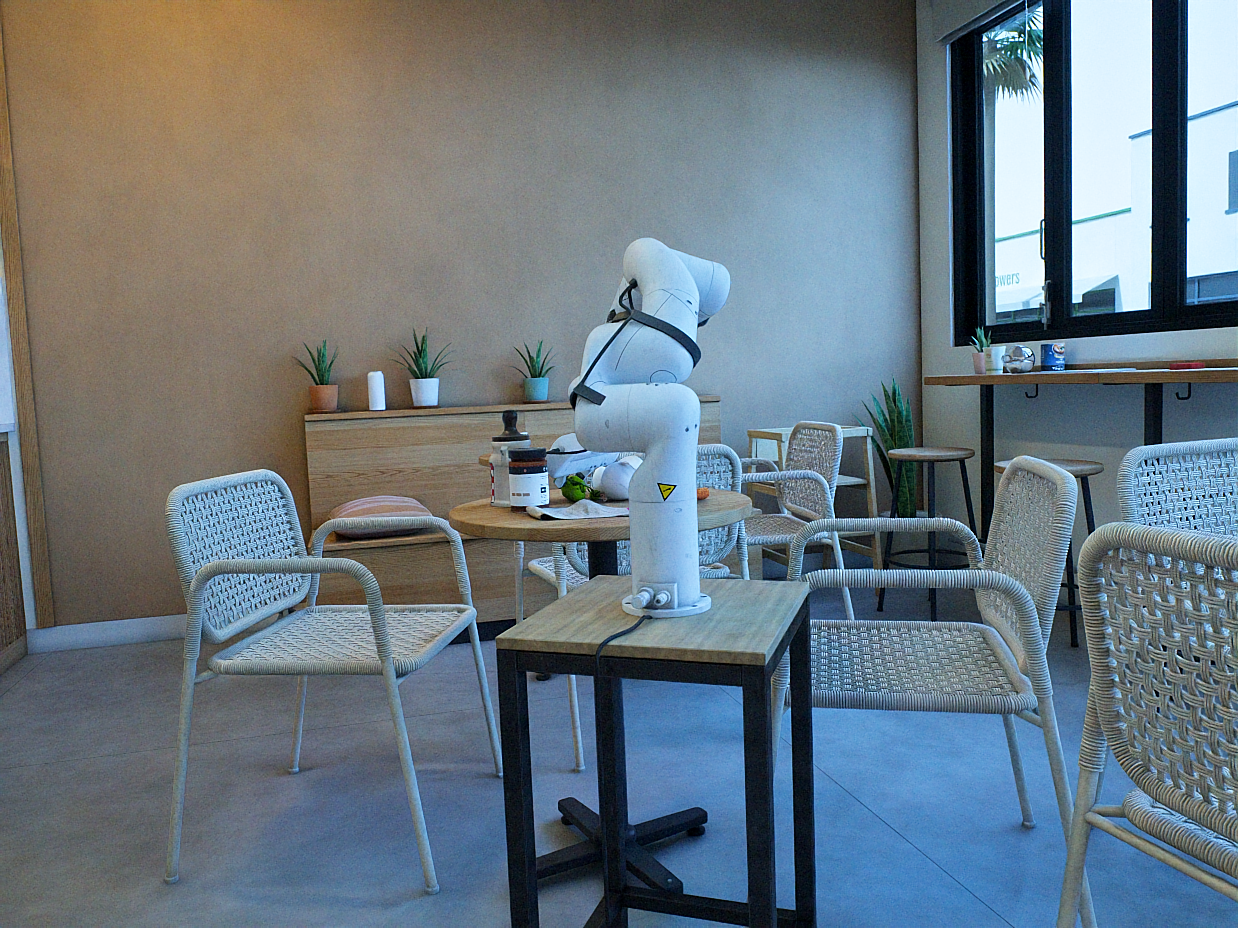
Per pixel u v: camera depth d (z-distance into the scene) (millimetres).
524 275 4109
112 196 3658
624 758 1896
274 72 3782
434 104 3957
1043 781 2200
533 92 4063
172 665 3453
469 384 4080
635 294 1549
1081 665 3029
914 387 4664
